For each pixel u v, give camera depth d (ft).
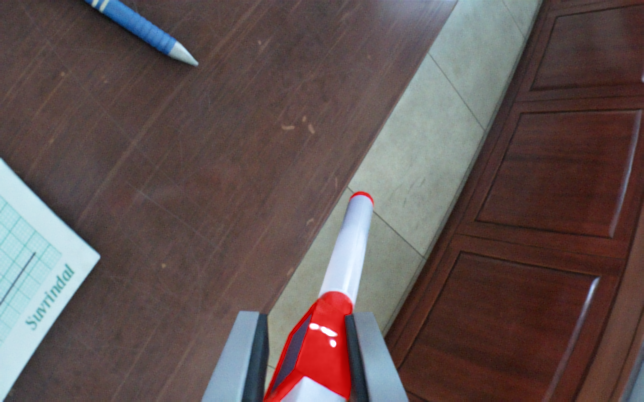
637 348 2.801
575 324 3.434
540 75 5.879
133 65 0.690
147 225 0.710
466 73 5.808
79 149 0.636
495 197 5.098
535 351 3.531
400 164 5.083
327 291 0.371
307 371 0.249
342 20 0.954
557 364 3.297
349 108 0.969
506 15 6.456
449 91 5.592
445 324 4.406
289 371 0.265
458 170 5.717
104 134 0.663
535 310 3.816
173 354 0.729
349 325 0.306
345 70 0.961
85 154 0.643
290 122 0.882
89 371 0.626
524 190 4.860
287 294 4.210
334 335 0.298
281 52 0.866
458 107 5.703
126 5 0.675
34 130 0.587
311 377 0.246
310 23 0.905
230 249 0.806
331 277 0.396
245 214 0.825
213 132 0.785
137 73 0.695
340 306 0.349
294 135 0.888
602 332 3.196
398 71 1.056
